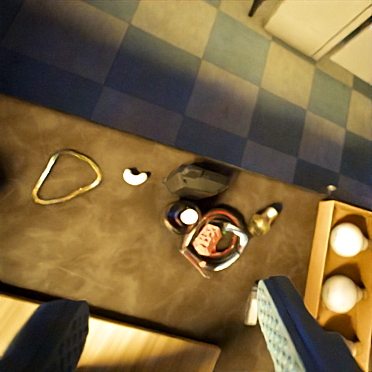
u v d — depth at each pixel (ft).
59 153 1.052
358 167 5.809
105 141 1.141
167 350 1.117
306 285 1.552
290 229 1.550
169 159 1.263
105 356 1.011
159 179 1.230
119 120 3.601
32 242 0.984
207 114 4.236
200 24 4.372
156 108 3.860
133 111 3.702
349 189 5.589
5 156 0.977
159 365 1.095
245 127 4.546
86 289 1.046
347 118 5.831
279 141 4.859
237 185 1.419
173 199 1.249
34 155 1.018
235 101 4.514
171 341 1.128
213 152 4.206
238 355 1.309
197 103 4.177
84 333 0.270
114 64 3.657
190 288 1.237
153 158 1.228
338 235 1.545
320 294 1.583
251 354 1.342
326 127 5.485
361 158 5.893
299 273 1.543
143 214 1.179
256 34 4.904
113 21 3.720
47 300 0.985
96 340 1.004
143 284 1.145
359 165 5.833
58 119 1.070
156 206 1.209
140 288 1.137
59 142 1.062
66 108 3.323
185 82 4.123
